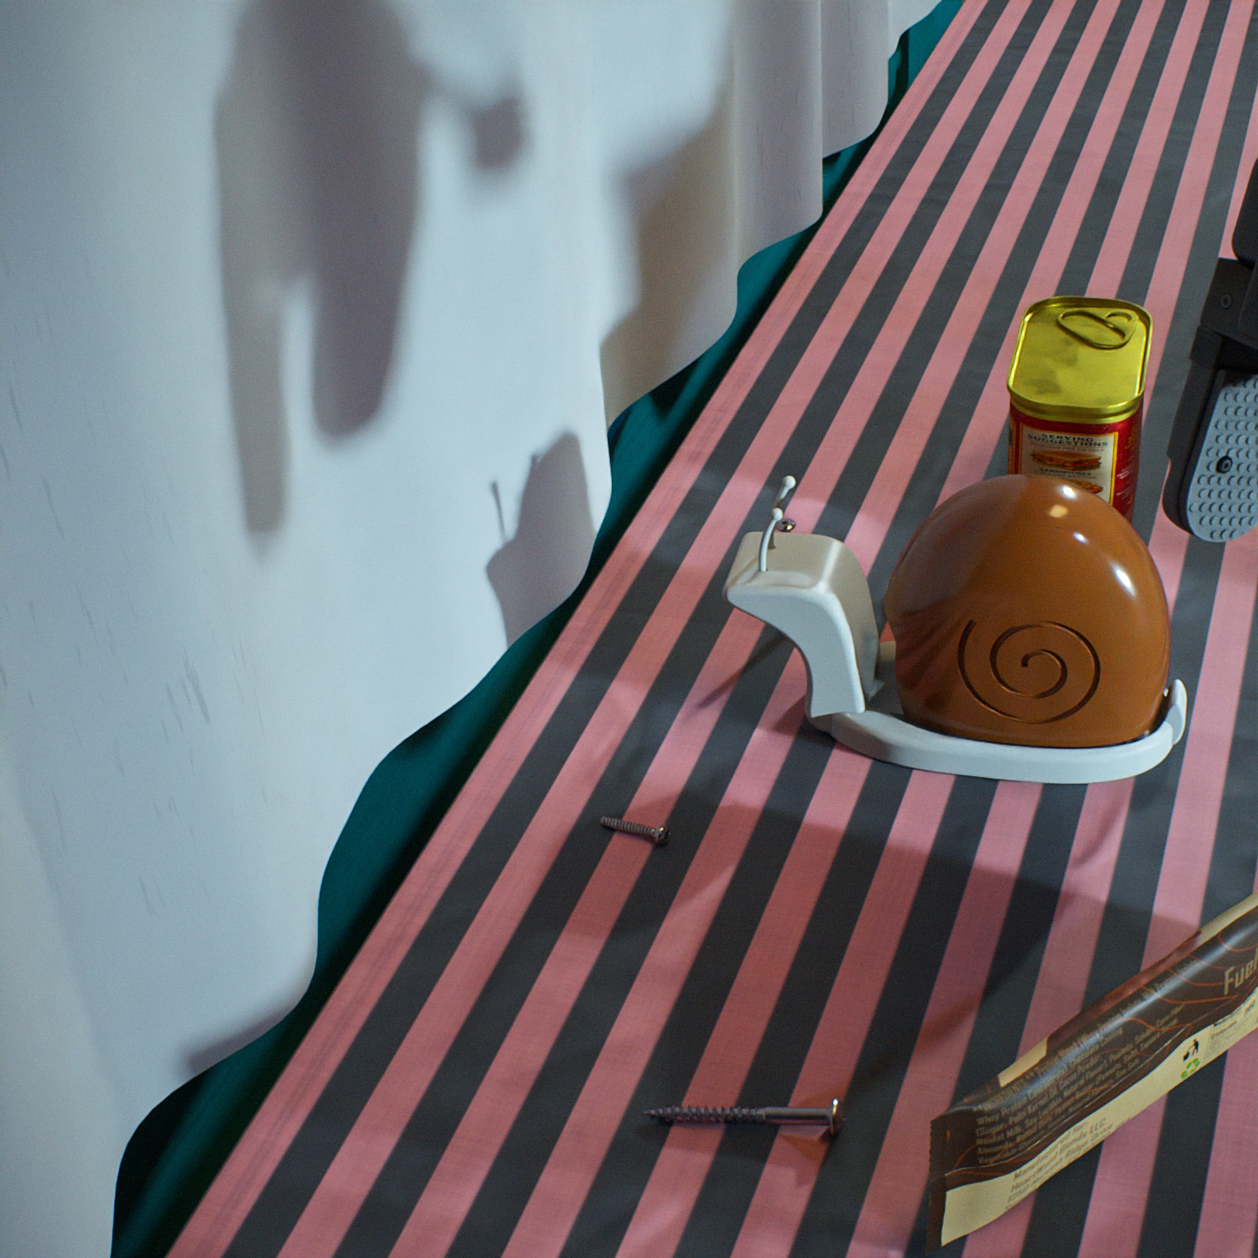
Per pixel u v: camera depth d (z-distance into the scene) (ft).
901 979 2.213
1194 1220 1.912
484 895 2.375
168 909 2.056
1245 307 1.656
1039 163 4.051
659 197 3.216
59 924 1.933
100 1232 1.949
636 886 2.370
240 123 2.050
